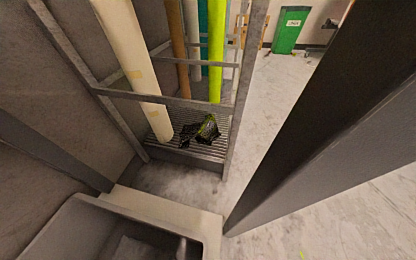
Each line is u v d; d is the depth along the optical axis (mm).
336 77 52
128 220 404
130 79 420
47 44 314
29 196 312
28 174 306
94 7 295
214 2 508
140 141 711
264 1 175
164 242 366
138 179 679
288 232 518
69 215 275
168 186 652
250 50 220
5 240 283
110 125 512
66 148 376
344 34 51
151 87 464
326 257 467
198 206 587
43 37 306
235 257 469
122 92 375
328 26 1694
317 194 84
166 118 602
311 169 67
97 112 455
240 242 498
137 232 383
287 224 537
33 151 266
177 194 625
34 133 265
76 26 367
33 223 324
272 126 953
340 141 50
